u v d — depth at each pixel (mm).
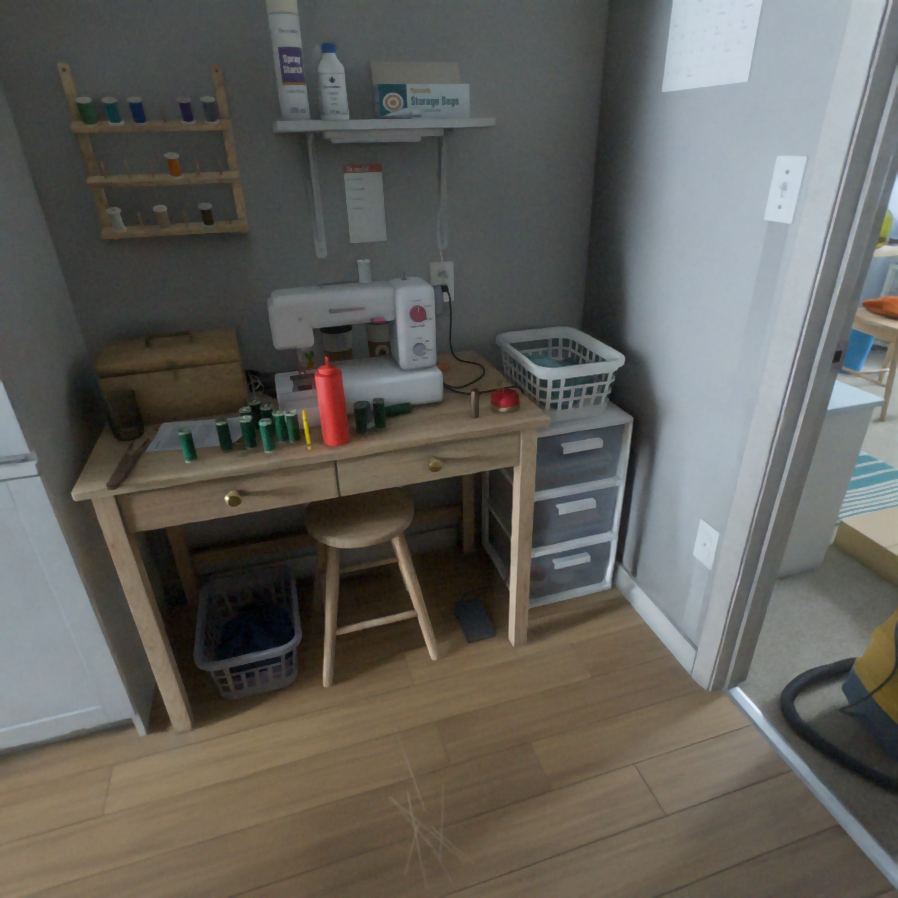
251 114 1404
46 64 1258
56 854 1246
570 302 1872
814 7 998
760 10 1095
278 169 1471
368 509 1578
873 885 1161
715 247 1302
